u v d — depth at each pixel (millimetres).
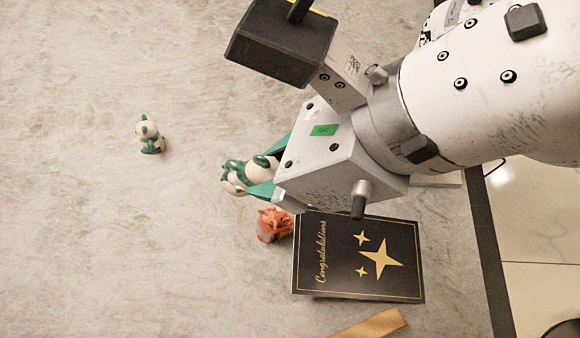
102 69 691
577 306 1407
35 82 670
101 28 733
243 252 564
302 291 495
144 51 715
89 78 681
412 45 764
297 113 676
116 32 731
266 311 530
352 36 765
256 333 517
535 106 165
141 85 681
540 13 157
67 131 632
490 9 184
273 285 546
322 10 791
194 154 629
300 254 515
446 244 589
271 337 516
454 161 210
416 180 616
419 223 601
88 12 748
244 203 597
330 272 518
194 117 659
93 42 717
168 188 600
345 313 536
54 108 650
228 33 748
